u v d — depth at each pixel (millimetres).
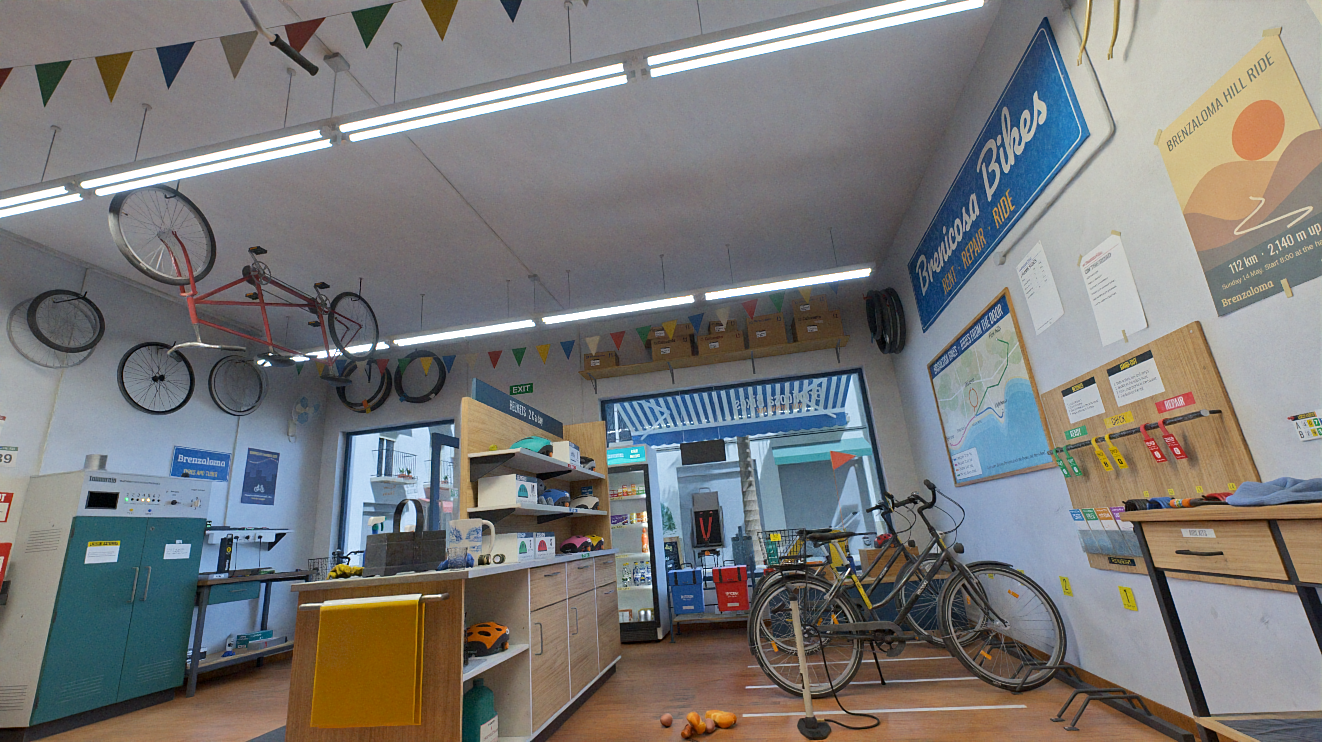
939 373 4621
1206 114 1833
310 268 5018
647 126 3633
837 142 3941
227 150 2889
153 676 4345
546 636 2913
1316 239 1544
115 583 4176
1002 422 3591
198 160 2892
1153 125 2059
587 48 3022
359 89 3160
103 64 2197
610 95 3354
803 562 3554
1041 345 3019
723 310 5503
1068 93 2494
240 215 4188
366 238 4625
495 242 4850
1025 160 2909
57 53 2795
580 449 4699
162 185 3521
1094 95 2351
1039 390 3101
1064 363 2827
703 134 3749
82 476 4072
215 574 4903
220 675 5375
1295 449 1684
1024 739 2361
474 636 2515
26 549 3987
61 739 3628
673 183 4245
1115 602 2667
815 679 3534
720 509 5749
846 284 6327
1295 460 1688
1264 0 1600
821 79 3369
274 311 5797
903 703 2943
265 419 6265
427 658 2129
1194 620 2180
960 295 4002
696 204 4541
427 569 2429
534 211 4450
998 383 3575
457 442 6051
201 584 4785
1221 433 1921
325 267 5023
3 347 4114
